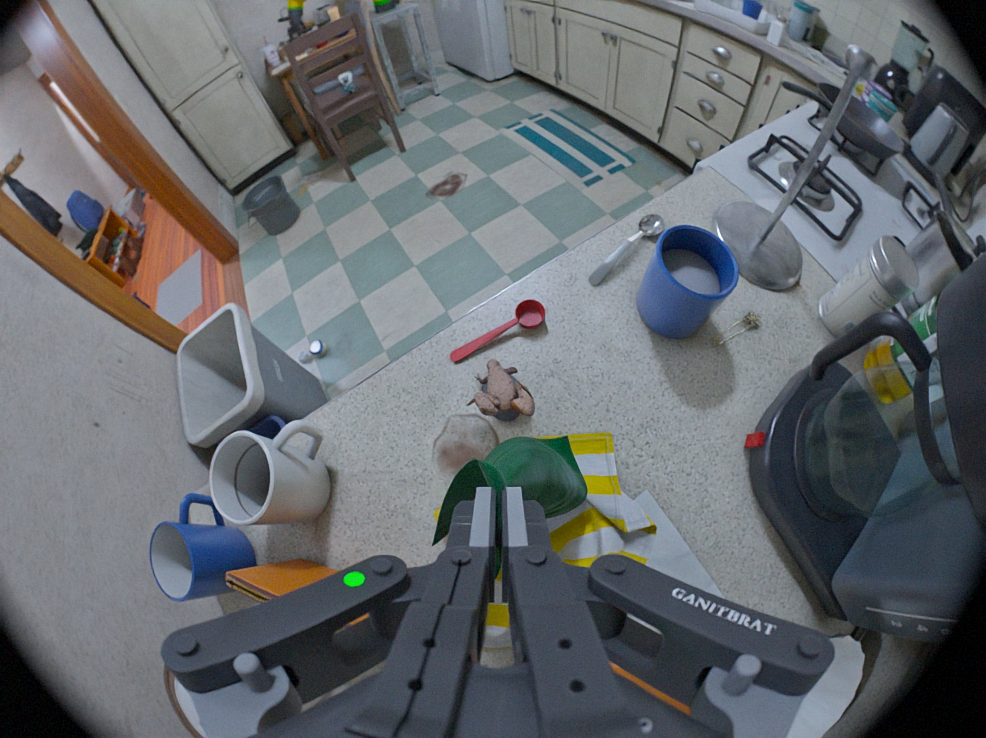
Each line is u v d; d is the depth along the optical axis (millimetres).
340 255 1703
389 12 1662
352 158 2106
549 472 172
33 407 308
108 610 253
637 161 1723
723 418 287
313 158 2215
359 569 67
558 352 345
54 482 294
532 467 152
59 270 470
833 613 150
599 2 1236
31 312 362
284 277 1708
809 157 230
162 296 1891
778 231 355
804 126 493
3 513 149
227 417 758
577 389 326
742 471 261
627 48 1339
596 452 295
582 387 326
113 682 155
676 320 298
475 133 2014
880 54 509
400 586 64
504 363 348
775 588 199
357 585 61
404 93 2193
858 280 237
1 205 267
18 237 329
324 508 301
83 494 352
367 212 1817
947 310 78
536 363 344
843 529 178
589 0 1271
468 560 71
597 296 366
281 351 1148
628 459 289
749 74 898
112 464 469
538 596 59
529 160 1820
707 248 296
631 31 1233
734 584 214
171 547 232
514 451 188
